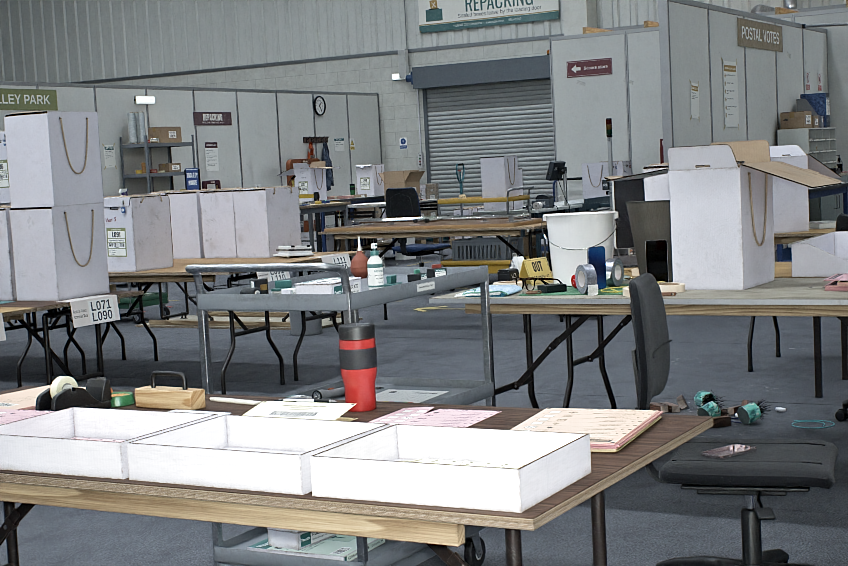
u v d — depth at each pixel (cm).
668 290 479.5
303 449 241.6
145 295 1239.9
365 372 279.2
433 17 2411.0
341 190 2380.2
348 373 279.5
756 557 375.1
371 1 2470.5
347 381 280.2
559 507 198.2
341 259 857.8
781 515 479.6
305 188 1786.7
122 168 1908.2
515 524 192.2
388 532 205.5
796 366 797.2
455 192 2421.6
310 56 2548.8
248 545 400.5
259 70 2602.2
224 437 249.0
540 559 442.1
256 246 871.2
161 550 476.6
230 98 2118.3
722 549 442.8
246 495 214.6
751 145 507.2
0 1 2907.3
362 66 2492.5
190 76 2681.9
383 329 1081.1
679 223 487.2
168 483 224.3
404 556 385.3
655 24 1738.2
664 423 251.9
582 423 247.7
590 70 1748.1
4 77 2923.2
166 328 1169.8
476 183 2399.7
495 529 480.6
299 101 2274.0
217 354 984.3
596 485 209.6
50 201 631.9
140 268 803.5
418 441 229.8
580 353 894.4
